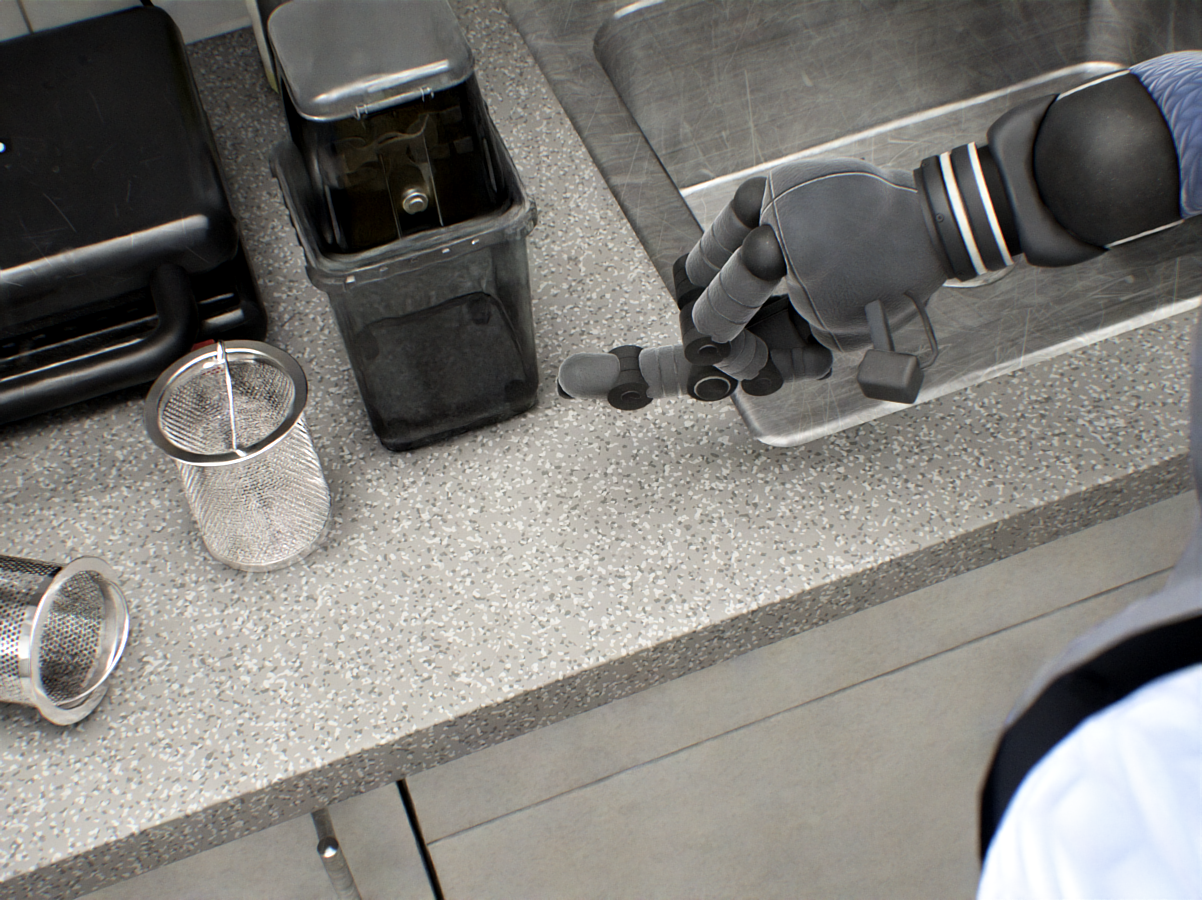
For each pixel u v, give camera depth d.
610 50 1.241
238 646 0.921
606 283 1.067
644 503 0.958
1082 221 0.782
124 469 1.006
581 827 1.096
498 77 1.202
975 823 1.305
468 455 0.990
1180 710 0.165
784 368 0.865
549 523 0.955
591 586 0.926
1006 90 1.406
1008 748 0.211
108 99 1.029
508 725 0.906
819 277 0.799
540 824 1.075
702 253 0.844
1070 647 0.187
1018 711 0.195
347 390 1.030
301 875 1.019
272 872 1.006
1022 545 0.958
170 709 0.900
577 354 0.892
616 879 1.164
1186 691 0.166
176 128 1.007
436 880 1.121
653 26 1.253
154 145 0.998
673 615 0.910
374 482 0.984
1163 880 0.156
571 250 1.088
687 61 1.284
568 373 0.886
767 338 0.867
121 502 0.990
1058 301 1.023
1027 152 0.793
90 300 0.967
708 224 1.339
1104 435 0.960
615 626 0.909
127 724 0.896
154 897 0.981
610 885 1.167
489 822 1.054
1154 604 0.174
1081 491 0.939
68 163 0.995
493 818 1.055
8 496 1.001
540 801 1.059
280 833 0.979
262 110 1.201
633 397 0.894
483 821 1.048
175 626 0.933
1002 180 0.793
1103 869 0.164
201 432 0.950
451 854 1.063
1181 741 0.162
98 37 1.068
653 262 1.074
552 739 1.009
